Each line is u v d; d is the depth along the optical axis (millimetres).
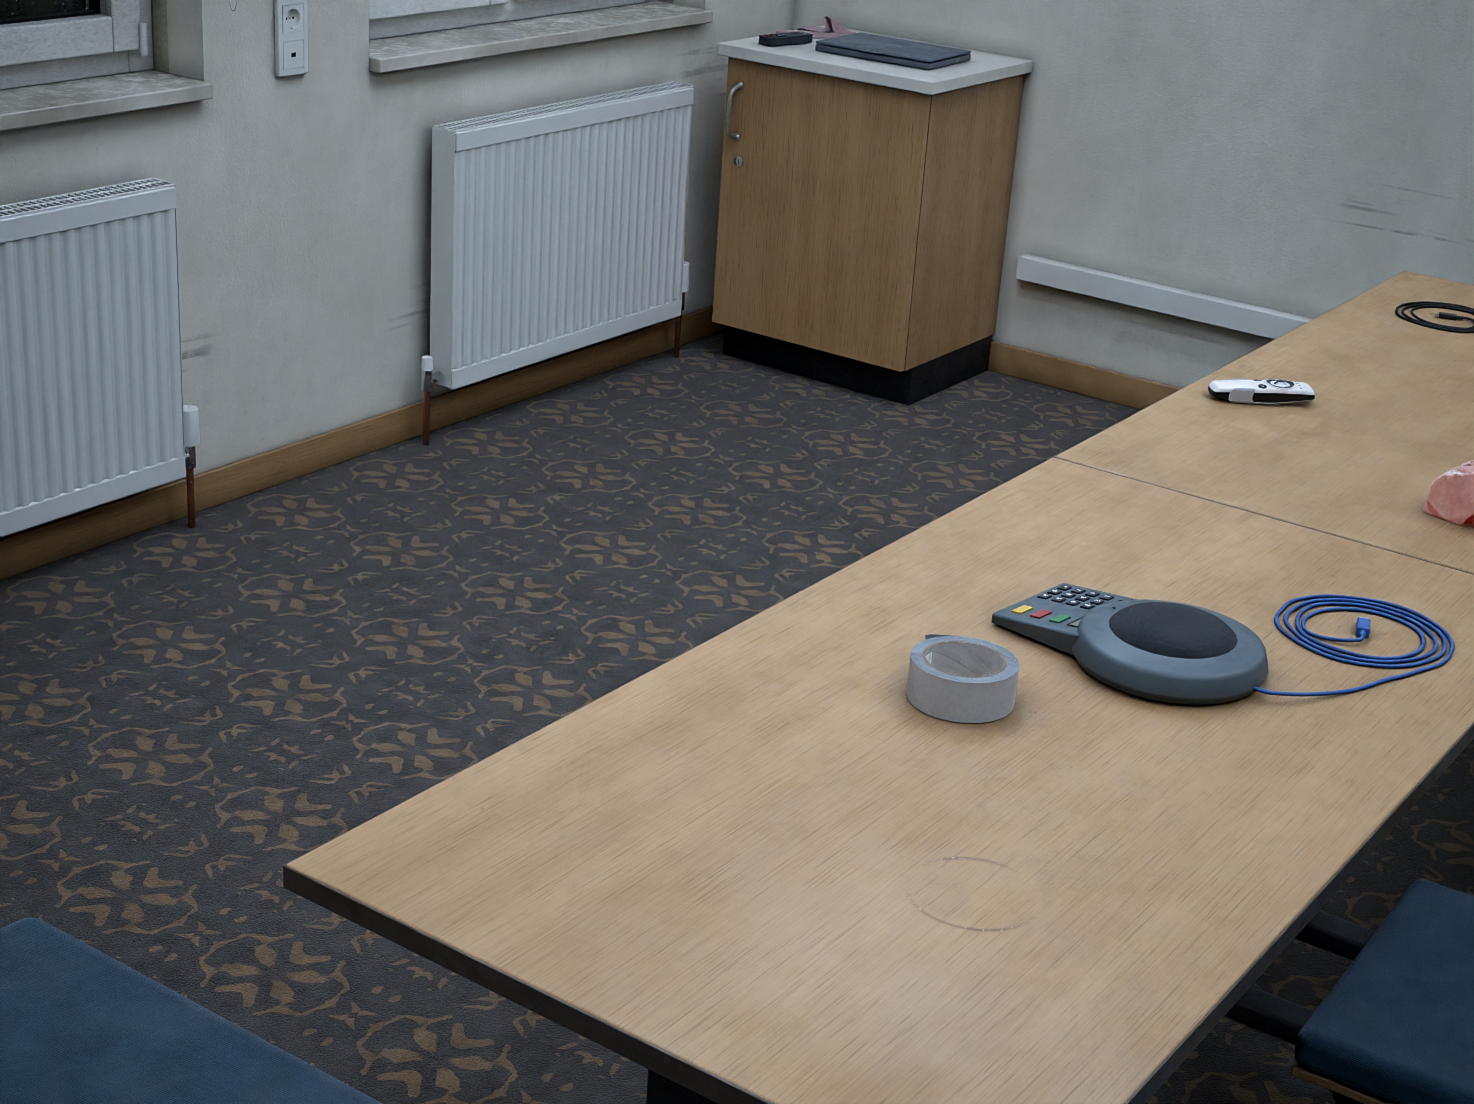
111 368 4036
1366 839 1973
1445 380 3332
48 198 3884
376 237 4668
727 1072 1582
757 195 5402
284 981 2922
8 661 3754
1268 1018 2766
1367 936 2955
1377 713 2217
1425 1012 2214
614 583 4241
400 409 4870
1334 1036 2164
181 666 3780
